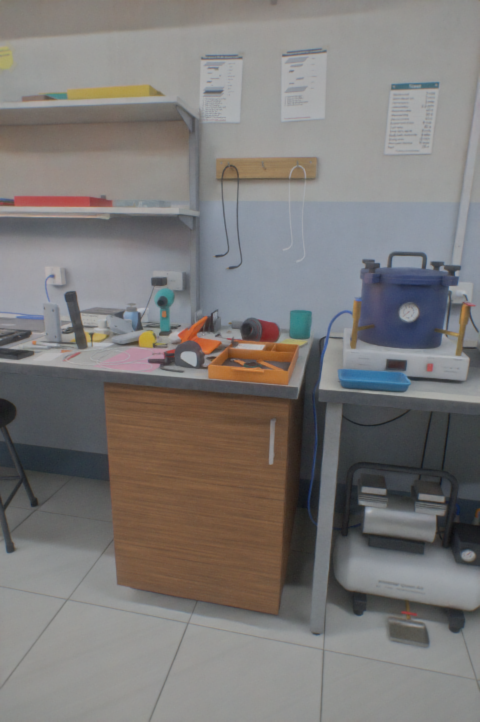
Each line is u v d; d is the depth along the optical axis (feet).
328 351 4.697
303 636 4.357
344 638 4.345
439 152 4.931
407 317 3.767
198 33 5.116
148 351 4.540
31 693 3.765
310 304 5.651
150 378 3.813
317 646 4.254
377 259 5.350
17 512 6.179
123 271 6.052
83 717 3.588
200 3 5.033
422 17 4.648
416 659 4.144
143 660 4.076
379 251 5.322
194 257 5.621
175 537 4.313
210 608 4.660
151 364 4.091
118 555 4.517
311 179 5.270
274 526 4.054
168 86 5.329
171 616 4.552
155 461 4.136
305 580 5.066
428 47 4.704
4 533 5.360
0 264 6.409
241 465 3.962
